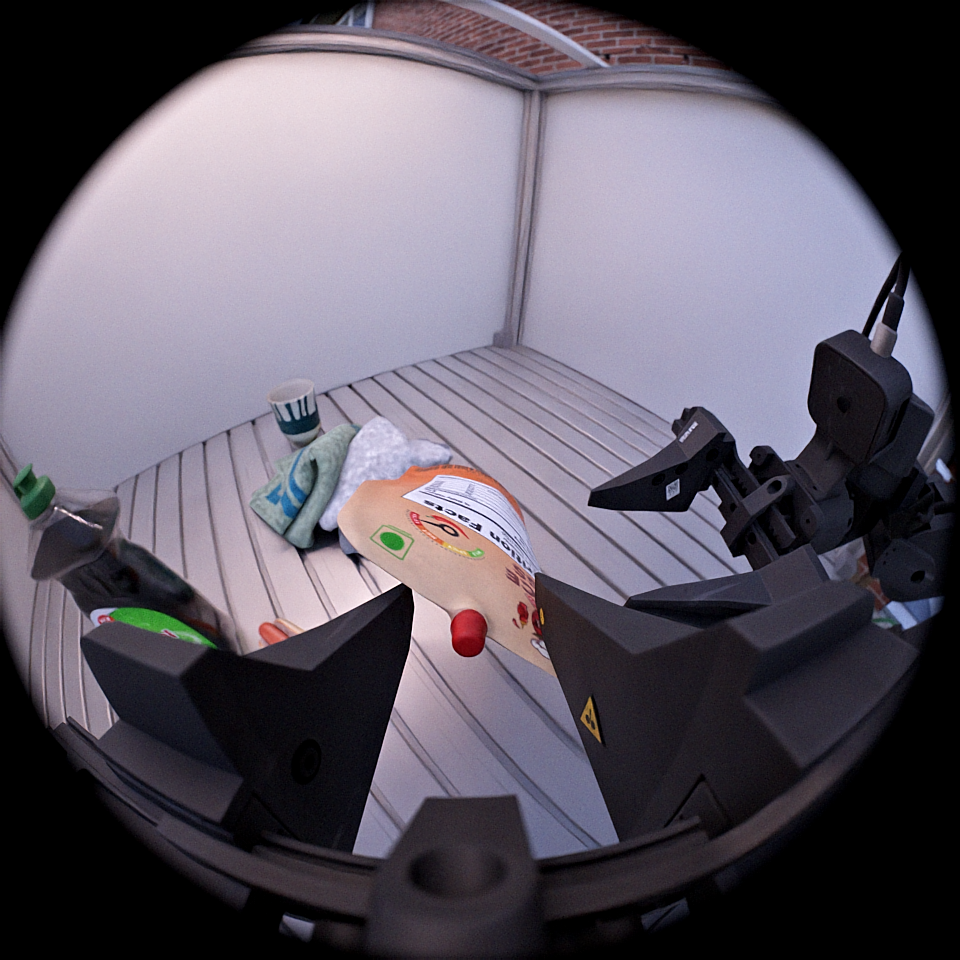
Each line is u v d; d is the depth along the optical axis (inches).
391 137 15.65
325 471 14.14
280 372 22.64
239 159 11.17
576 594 2.96
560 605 2.91
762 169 9.65
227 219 13.45
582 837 6.95
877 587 34.37
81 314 9.71
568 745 9.73
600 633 2.14
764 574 3.73
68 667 7.21
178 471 18.55
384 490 5.15
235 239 14.67
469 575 3.68
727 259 15.59
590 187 20.36
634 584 14.48
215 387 19.67
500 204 24.51
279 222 15.81
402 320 26.84
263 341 20.34
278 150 12.26
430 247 23.87
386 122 14.56
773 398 17.27
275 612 12.68
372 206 18.86
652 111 12.28
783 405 16.78
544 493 18.73
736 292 16.31
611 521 17.37
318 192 15.95
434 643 12.32
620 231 20.85
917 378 6.99
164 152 7.53
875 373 2.29
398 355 28.80
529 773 8.69
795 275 12.17
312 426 19.96
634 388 27.09
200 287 15.03
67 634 8.41
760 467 5.31
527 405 25.73
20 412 8.30
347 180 16.46
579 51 9.51
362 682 2.35
